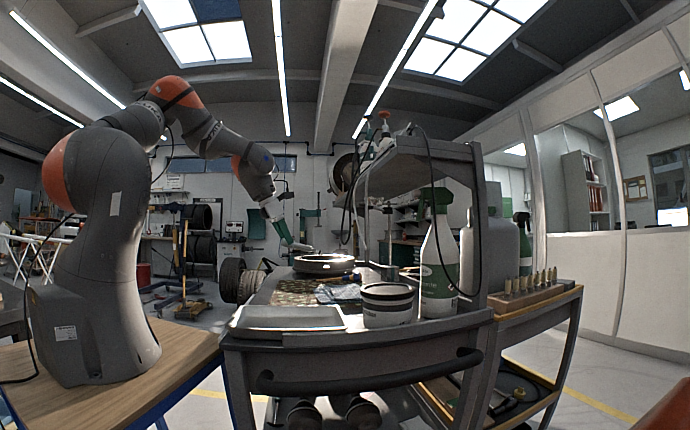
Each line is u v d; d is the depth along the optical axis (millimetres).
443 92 4808
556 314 497
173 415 820
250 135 5464
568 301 474
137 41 2722
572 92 1404
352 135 5804
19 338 291
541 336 1530
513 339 466
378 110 5985
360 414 468
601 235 1228
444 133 6200
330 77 2720
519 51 3090
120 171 288
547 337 1474
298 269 990
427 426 456
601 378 666
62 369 148
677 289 441
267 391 254
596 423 394
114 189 281
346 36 1998
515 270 591
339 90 3022
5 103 1968
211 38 3321
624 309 885
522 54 3141
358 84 4967
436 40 3409
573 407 595
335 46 2151
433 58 4016
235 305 3082
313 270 959
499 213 3076
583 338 1206
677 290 439
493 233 590
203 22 2846
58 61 1622
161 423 454
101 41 2346
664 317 495
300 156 5573
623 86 850
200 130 656
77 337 195
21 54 902
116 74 3187
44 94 1617
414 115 6123
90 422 115
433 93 4807
